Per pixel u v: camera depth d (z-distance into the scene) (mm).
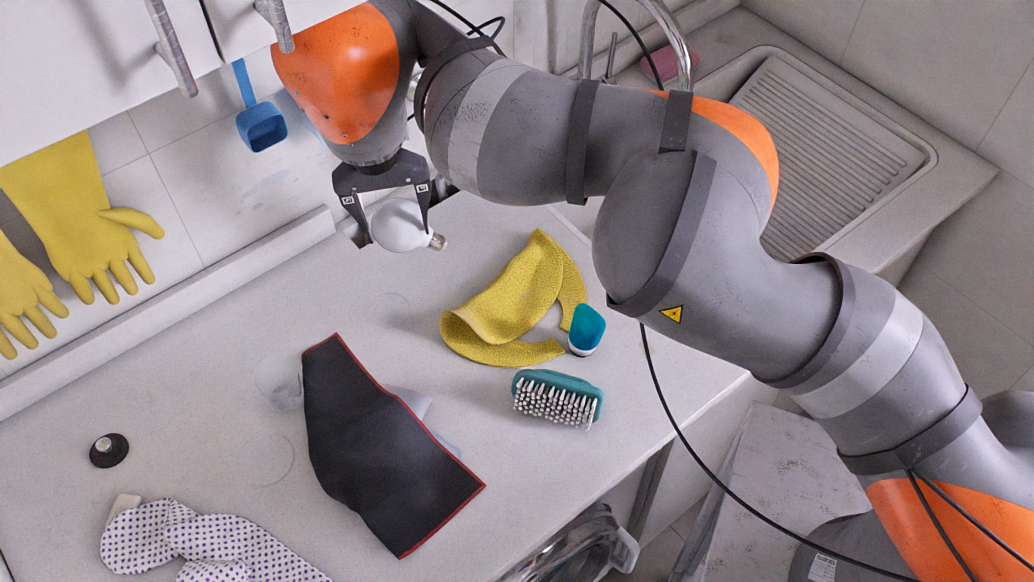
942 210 1403
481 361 1231
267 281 1326
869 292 718
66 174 970
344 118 871
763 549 1123
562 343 1255
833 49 1610
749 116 761
